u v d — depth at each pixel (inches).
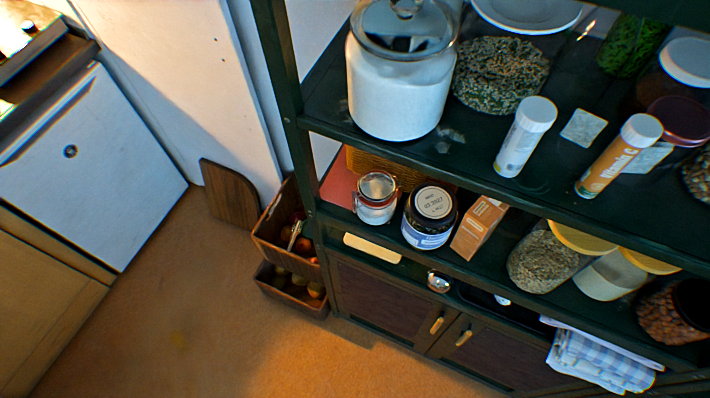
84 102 51.89
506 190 20.84
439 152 22.03
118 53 50.57
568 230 22.75
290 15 36.96
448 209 28.04
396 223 32.84
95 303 67.98
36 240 54.14
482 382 60.02
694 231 19.64
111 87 54.71
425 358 64.26
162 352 65.01
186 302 68.90
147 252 73.38
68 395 62.08
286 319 67.39
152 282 70.65
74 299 63.23
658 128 16.31
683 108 18.01
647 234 19.59
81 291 64.19
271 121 53.71
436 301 39.10
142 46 46.79
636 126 16.37
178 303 68.83
